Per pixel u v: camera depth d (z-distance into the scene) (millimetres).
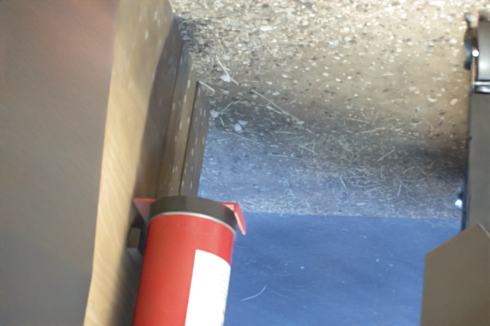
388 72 2005
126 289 1652
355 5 1817
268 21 1896
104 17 82
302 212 2658
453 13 1799
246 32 1938
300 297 3262
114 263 1586
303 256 2935
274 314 3451
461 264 140
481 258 138
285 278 3117
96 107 63
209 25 1928
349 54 1964
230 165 2460
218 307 1576
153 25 1759
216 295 1577
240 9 1871
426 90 2048
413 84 2033
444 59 1938
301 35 1926
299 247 2876
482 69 1751
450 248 144
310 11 1852
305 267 3013
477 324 132
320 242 2826
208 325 1547
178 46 1937
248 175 2498
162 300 1544
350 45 1936
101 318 1526
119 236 1609
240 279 3170
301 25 1896
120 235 1614
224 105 2196
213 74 2086
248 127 2277
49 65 63
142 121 1717
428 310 140
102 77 69
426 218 2608
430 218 2606
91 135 58
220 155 2418
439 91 2045
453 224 2621
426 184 2433
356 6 1820
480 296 134
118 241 1604
